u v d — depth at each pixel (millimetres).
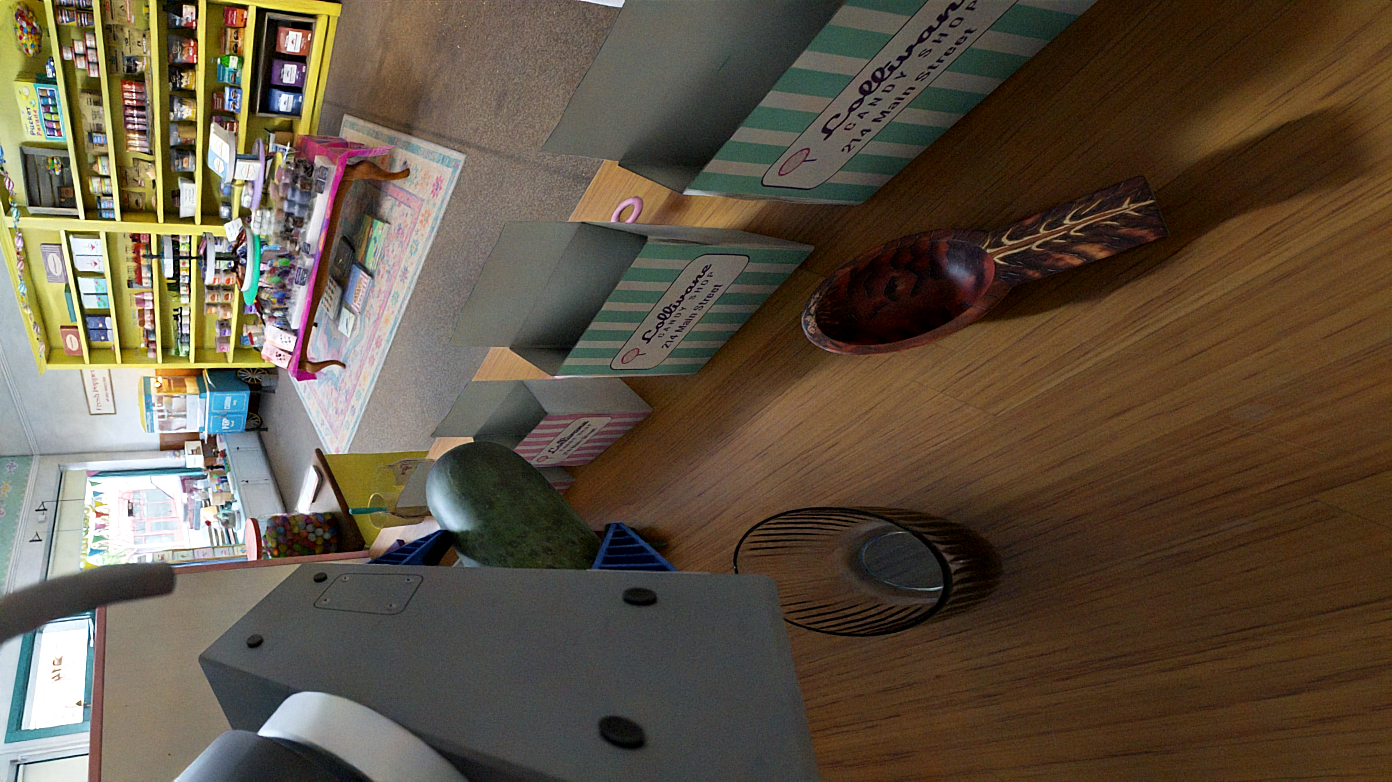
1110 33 212
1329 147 175
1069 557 231
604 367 359
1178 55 199
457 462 211
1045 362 233
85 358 4260
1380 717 173
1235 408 193
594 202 457
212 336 4640
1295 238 181
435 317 2023
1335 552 178
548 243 336
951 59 226
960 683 265
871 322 280
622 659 87
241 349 4782
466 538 203
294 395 4091
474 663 101
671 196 391
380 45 2306
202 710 769
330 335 3180
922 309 265
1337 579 178
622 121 280
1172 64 200
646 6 236
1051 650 237
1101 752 226
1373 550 173
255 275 2682
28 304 3777
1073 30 220
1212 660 201
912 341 254
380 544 956
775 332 332
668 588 99
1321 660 182
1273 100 183
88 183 3291
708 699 73
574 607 105
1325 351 178
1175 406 204
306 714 100
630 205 424
